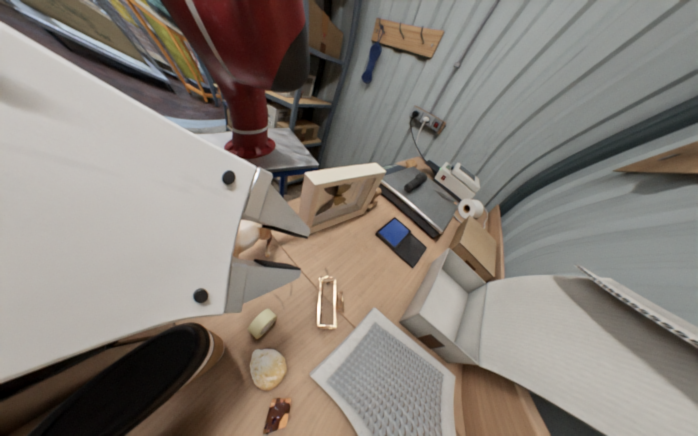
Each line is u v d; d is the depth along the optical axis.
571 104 0.649
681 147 0.497
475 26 0.708
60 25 2.381
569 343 0.225
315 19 0.829
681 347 0.211
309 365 0.248
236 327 0.249
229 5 0.245
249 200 0.086
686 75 0.585
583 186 0.580
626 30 0.590
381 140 1.337
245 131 0.487
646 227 0.393
